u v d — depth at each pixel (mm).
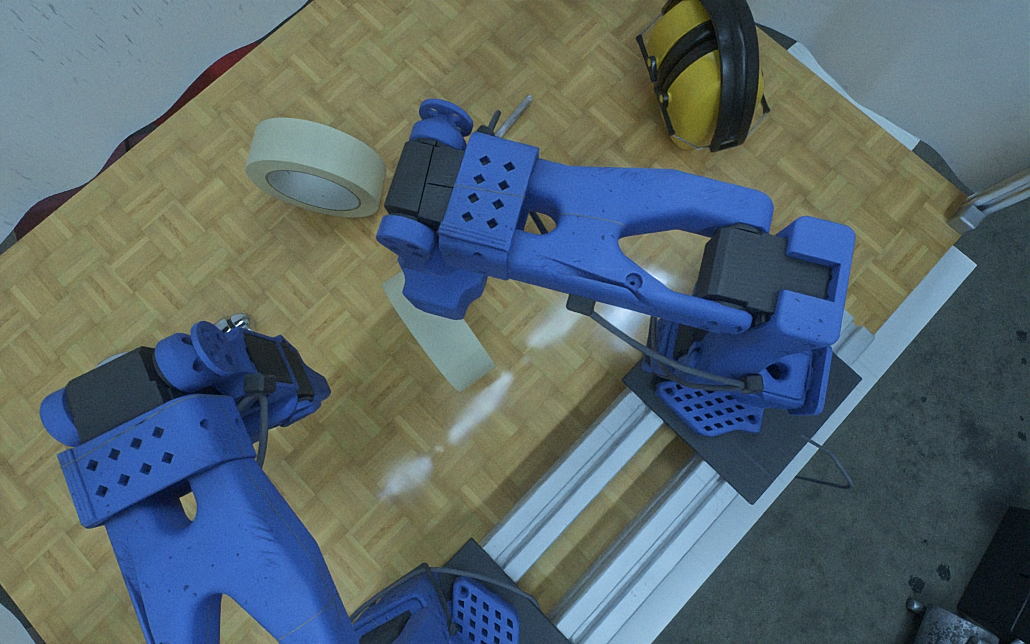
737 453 428
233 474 192
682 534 422
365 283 502
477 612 391
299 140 407
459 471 470
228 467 192
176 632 180
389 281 411
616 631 409
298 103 537
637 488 468
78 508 178
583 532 461
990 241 1300
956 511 1181
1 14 387
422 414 479
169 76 516
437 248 236
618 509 464
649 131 532
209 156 526
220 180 521
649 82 542
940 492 1189
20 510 463
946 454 1204
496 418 479
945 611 1066
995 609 1065
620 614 411
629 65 546
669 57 458
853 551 1165
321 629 181
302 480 468
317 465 471
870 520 1178
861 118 535
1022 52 413
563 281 207
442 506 464
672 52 453
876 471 1197
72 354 489
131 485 181
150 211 515
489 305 498
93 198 518
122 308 497
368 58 547
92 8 425
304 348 490
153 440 183
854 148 529
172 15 481
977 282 1280
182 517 204
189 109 536
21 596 450
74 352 489
